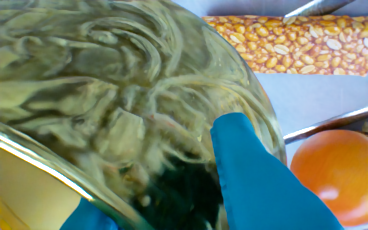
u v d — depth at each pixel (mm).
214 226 81
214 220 82
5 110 69
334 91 312
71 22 100
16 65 79
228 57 123
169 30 113
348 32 254
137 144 77
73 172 60
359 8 258
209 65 113
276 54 276
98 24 102
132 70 92
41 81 77
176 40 111
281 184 52
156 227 69
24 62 81
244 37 269
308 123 343
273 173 55
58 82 78
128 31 103
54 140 68
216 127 77
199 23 127
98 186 61
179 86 98
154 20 113
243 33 267
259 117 122
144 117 83
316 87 313
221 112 104
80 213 63
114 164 71
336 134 313
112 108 80
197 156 87
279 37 265
